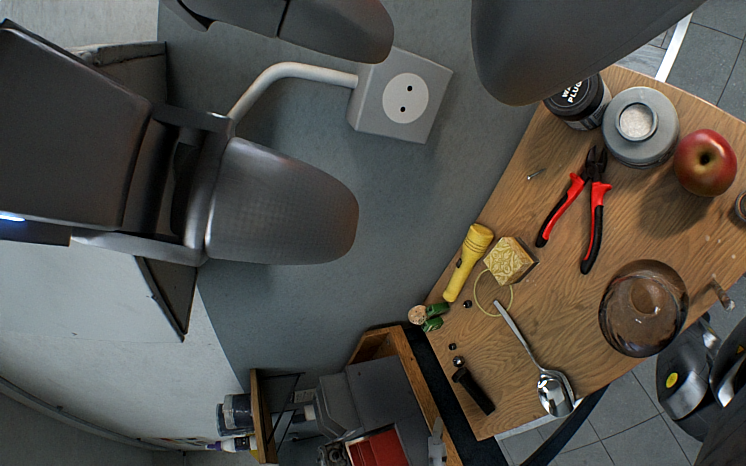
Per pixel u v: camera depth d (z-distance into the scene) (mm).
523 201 336
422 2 190
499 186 378
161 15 125
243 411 509
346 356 708
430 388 517
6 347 216
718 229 106
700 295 119
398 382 503
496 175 392
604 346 211
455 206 410
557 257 284
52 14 69
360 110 207
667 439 365
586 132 237
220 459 1706
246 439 466
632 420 512
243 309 408
